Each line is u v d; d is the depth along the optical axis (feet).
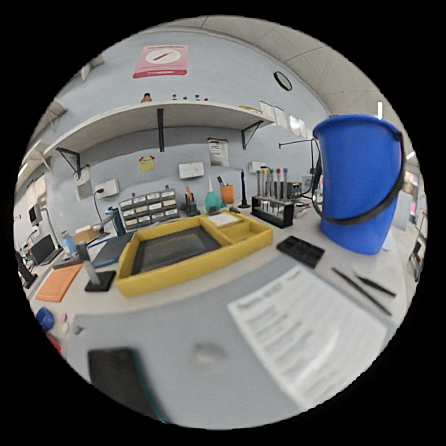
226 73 1.295
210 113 1.235
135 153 1.375
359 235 0.415
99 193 1.192
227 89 1.508
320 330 0.190
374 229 0.314
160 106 0.831
